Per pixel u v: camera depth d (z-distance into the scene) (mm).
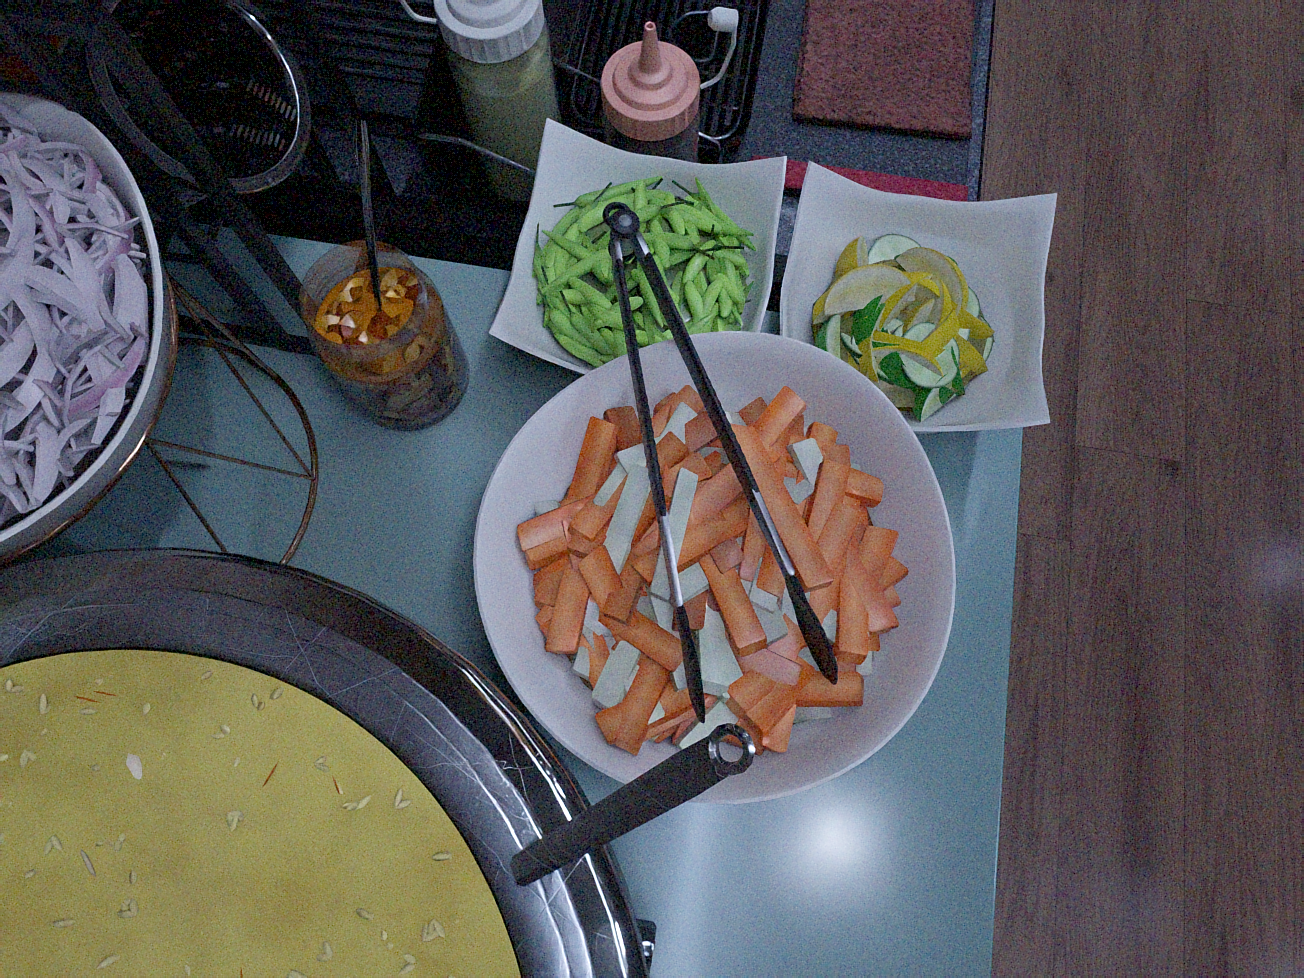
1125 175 1687
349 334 557
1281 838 1352
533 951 346
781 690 461
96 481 389
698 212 602
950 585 462
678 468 498
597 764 437
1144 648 1433
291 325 651
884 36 813
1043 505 1501
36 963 349
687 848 549
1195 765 1382
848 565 485
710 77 757
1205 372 1571
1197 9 1798
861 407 492
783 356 496
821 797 558
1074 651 1432
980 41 828
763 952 533
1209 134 1713
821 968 530
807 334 612
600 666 473
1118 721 1401
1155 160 1696
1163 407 1552
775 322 651
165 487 616
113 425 402
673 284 585
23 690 379
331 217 684
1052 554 1477
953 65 804
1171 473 1518
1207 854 1345
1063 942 1311
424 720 371
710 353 505
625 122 601
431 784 365
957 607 592
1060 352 1582
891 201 599
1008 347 594
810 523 487
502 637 452
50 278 382
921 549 485
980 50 825
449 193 698
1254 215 1662
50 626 382
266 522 608
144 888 357
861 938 535
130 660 381
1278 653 1431
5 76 601
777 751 454
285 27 700
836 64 802
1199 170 1690
